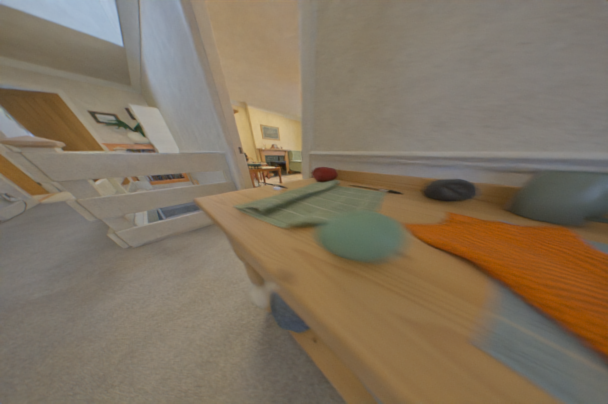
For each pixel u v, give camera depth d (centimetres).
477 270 11.4
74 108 218.9
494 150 27.3
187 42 81.7
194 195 116.0
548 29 19.7
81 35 137.5
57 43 148.4
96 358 48.4
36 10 117.2
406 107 32.8
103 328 56.6
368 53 33.0
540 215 19.9
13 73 182.1
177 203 109.7
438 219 20.4
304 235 15.9
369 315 8.1
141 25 115.9
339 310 8.3
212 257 95.7
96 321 58.9
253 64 178.2
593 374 6.0
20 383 43.0
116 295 69.6
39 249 100.6
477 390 5.6
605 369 6.1
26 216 149.4
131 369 46.1
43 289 71.9
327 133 48.9
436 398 5.4
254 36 135.3
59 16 124.0
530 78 22.0
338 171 48.6
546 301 7.8
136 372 45.5
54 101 211.0
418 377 5.9
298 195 26.4
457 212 23.1
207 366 47.0
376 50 31.9
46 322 58.2
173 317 60.7
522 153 24.4
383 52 31.3
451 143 30.6
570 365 6.2
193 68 90.6
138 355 49.3
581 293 8.2
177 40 88.3
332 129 47.0
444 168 33.1
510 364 6.2
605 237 16.5
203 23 74.7
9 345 51.3
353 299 9.0
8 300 66.4
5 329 55.8
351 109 40.6
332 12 34.0
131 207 92.4
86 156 73.2
